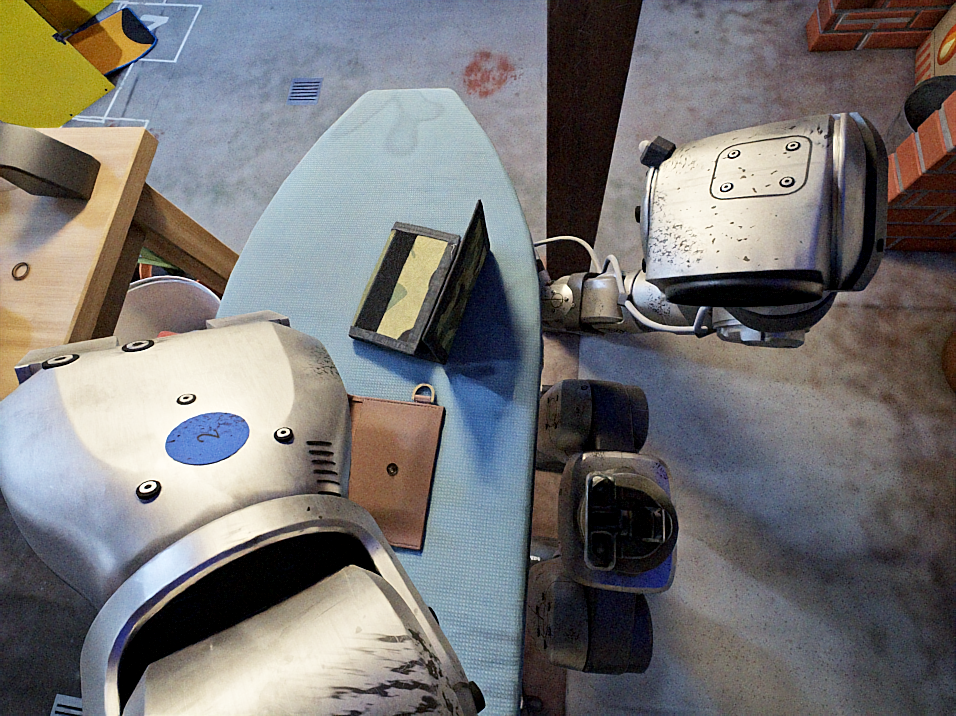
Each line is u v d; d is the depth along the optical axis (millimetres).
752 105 1477
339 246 496
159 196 712
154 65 1850
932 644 1028
